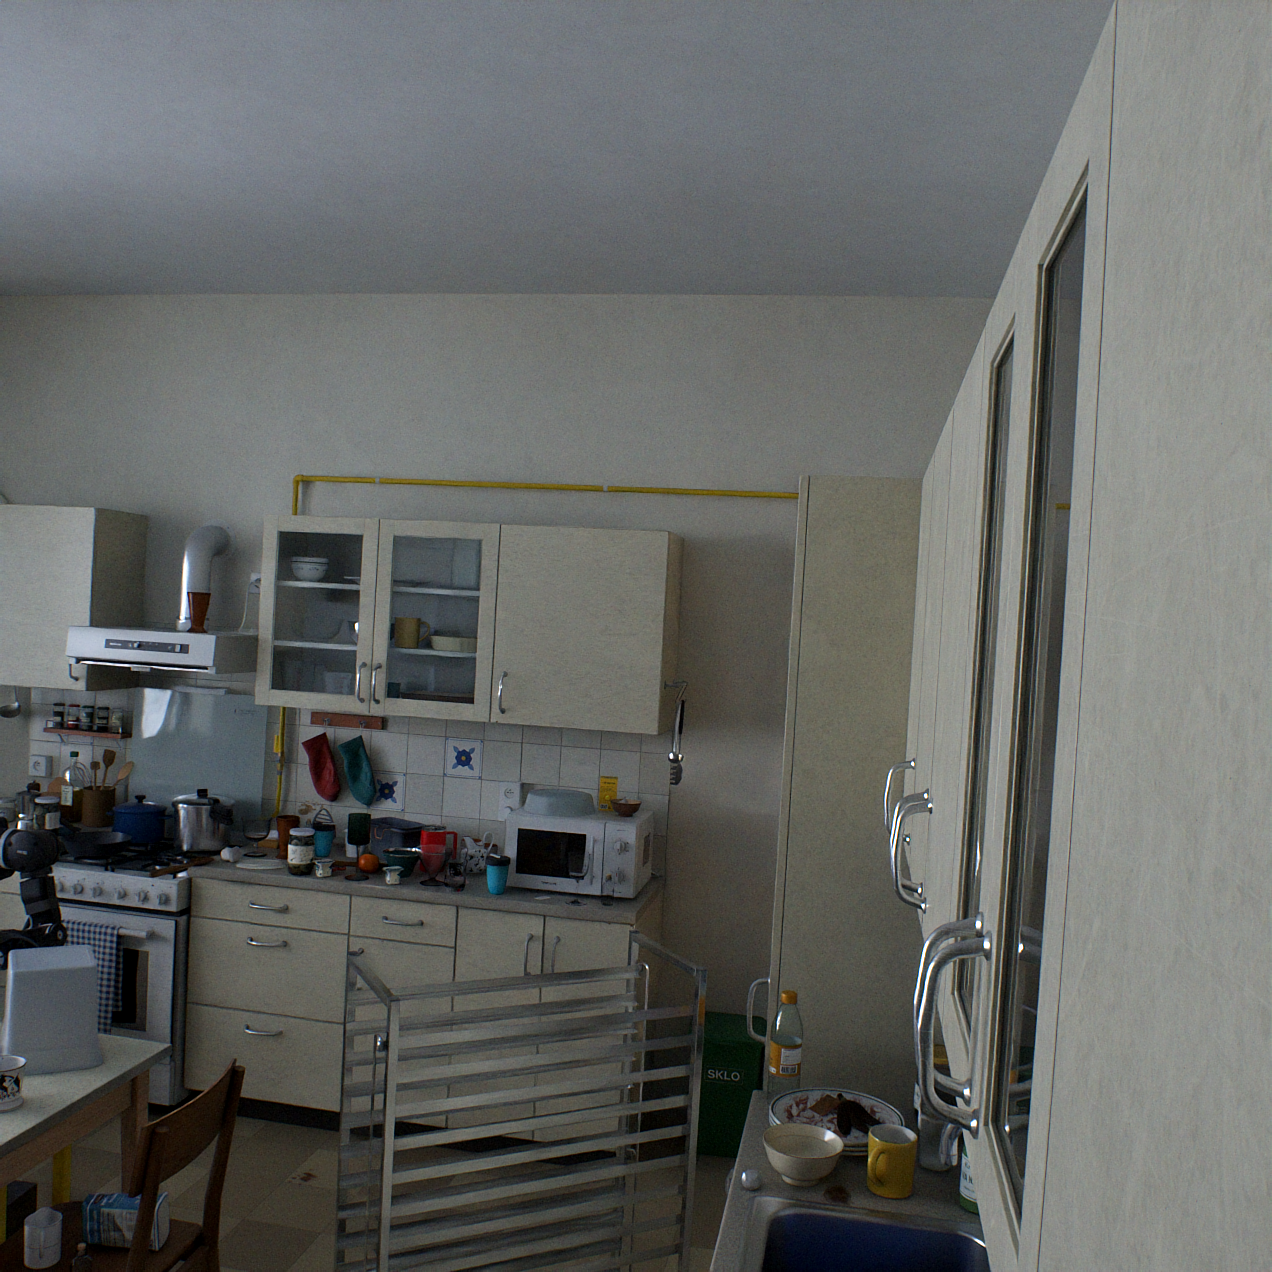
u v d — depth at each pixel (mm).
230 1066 2490
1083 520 570
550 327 4445
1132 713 445
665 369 4365
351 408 4593
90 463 4805
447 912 3922
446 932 3924
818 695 2359
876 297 4223
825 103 2689
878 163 3018
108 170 3357
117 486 4782
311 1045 4015
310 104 2846
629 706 4050
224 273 4389
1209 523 359
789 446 4283
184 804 4366
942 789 1348
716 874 4341
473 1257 2215
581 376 4424
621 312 4394
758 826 4311
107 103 2888
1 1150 2226
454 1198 2192
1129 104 509
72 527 4441
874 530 2337
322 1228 3425
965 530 1248
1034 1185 584
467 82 2684
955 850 1138
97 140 3132
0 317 4881
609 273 4136
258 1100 4129
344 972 3991
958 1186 2002
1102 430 535
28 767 4857
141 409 4760
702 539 4343
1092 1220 452
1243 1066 297
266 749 4658
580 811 4135
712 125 2848
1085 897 510
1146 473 445
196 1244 2523
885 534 2334
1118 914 447
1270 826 290
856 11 2273
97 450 4798
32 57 2646
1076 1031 509
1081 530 574
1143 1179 383
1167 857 383
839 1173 2030
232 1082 2498
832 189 3219
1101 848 485
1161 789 396
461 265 4136
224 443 4693
